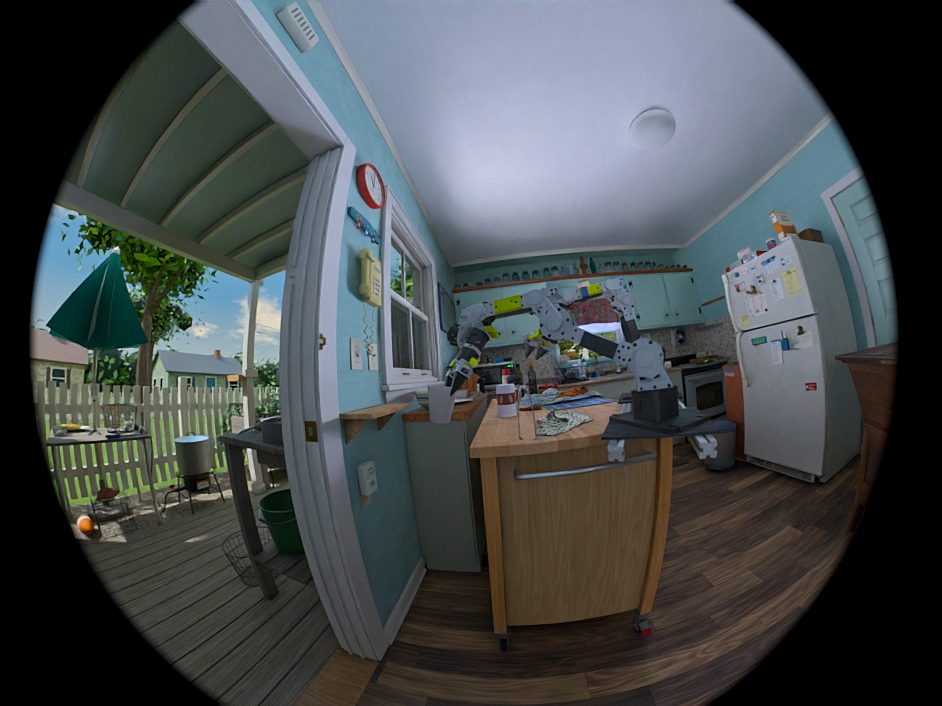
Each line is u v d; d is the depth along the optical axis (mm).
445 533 1045
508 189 1786
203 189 987
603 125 1101
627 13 394
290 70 387
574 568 554
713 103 679
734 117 693
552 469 621
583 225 2314
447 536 1041
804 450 636
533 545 592
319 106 559
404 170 1469
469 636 583
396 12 479
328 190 702
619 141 1205
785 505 566
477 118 1120
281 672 284
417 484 1105
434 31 594
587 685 290
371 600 555
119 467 860
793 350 796
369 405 879
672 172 1382
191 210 1094
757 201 1223
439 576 965
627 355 455
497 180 1678
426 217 2025
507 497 630
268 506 856
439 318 2177
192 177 856
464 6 482
